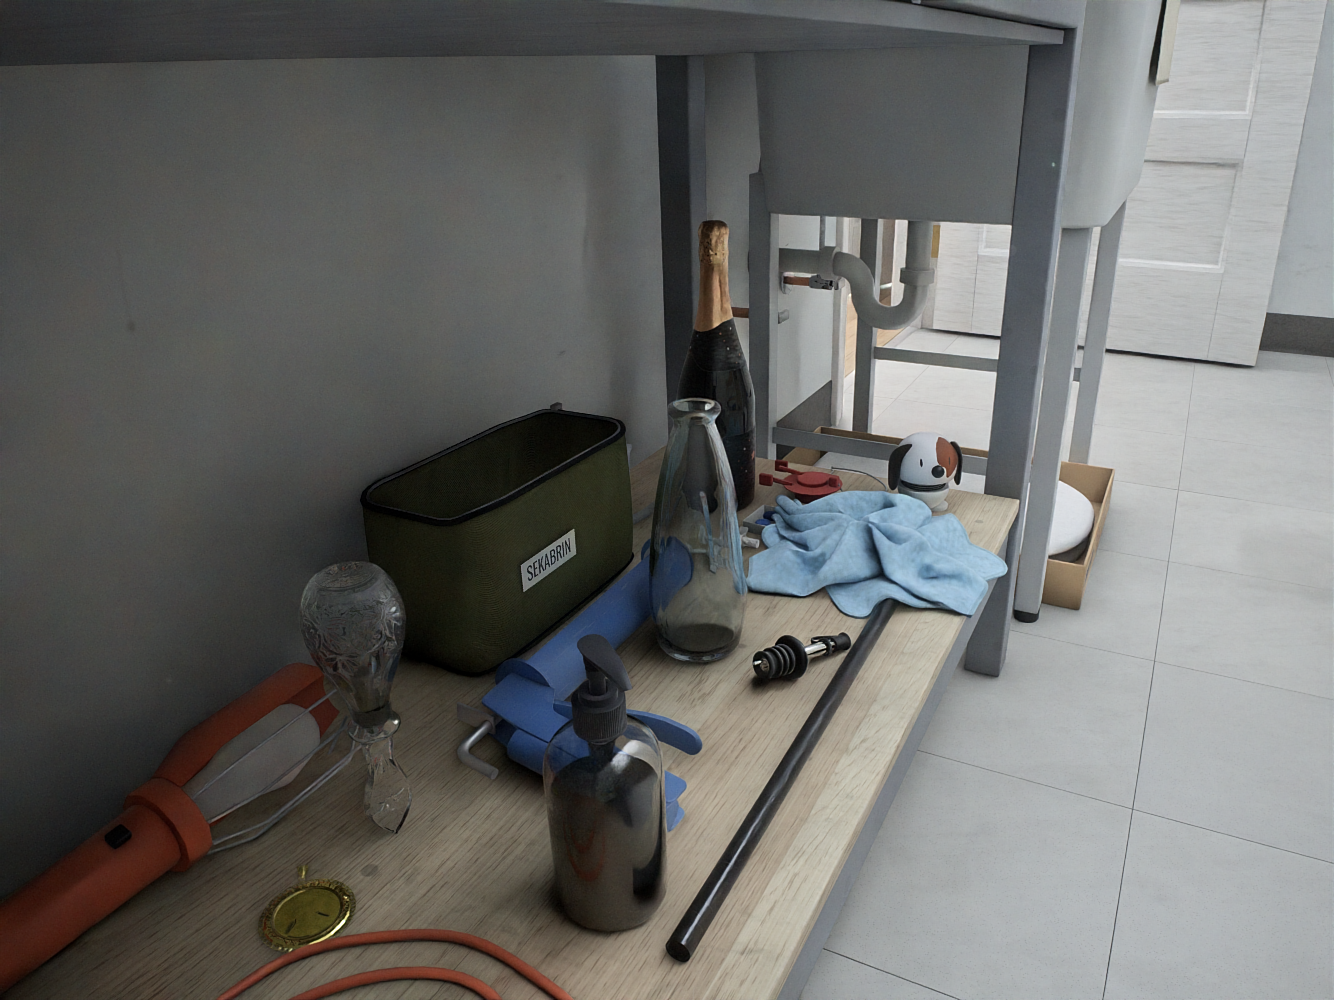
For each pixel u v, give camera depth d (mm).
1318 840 941
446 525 746
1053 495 1248
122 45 359
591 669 522
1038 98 951
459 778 698
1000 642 1194
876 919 875
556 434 987
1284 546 1514
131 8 208
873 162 1183
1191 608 1352
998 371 1072
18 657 639
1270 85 2142
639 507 1123
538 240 1072
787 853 622
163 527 722
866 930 864
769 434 1416
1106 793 1016
